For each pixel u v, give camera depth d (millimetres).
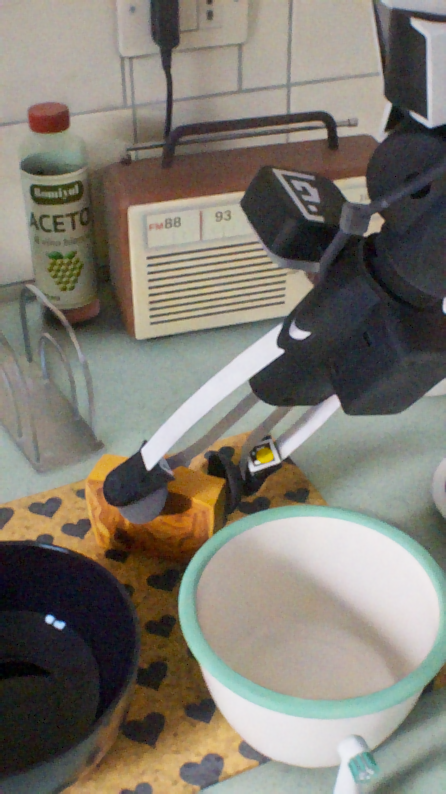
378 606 534
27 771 405
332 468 680
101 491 581
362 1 856
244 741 492
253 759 483
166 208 737
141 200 733
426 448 698
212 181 754
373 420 726
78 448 693
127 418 730
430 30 339
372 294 413
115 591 496
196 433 714
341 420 726
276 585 546
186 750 488
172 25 769
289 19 840
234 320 820
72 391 707
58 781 425
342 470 678
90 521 629
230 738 493
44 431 710
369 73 901
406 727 503
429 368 415
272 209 457
